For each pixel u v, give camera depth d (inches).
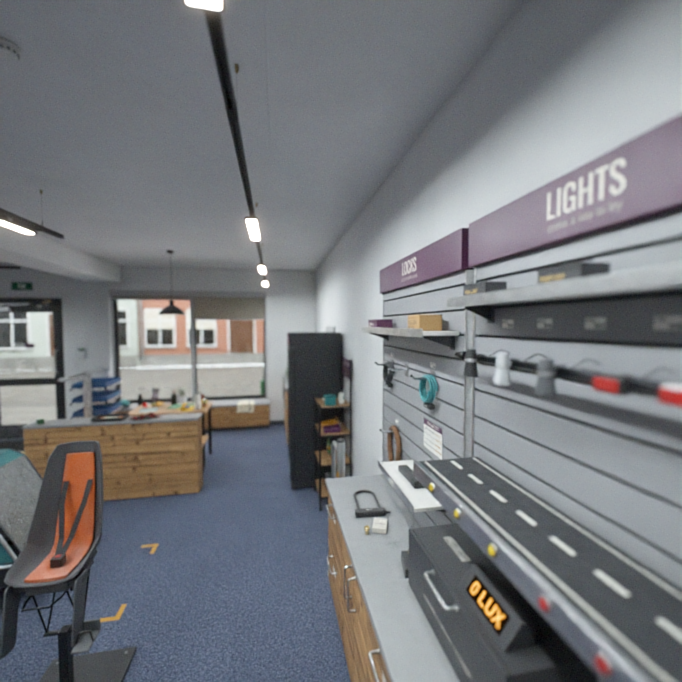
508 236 43.50
